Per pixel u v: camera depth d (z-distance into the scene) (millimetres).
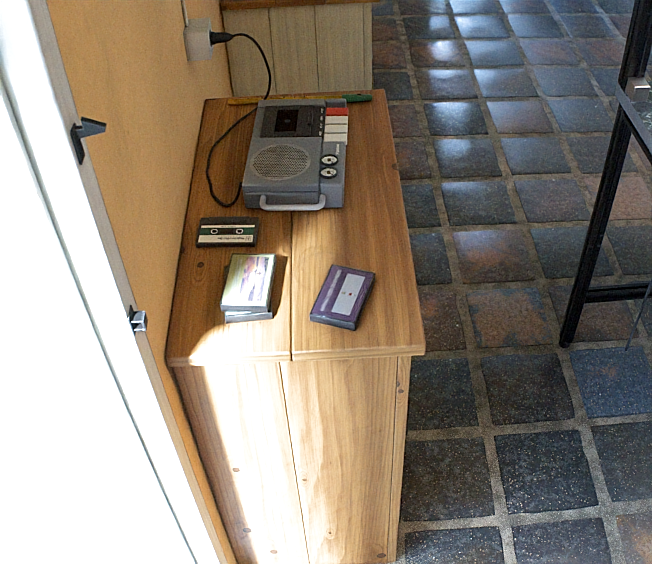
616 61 3222
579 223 2477
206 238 1247
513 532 1729
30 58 648
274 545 1598
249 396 1192
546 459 1864
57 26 684
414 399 2011
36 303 881
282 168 1295
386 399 1211
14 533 1750
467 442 1911
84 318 885
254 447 1302
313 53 1962
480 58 3244
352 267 1202
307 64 1986
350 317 1108
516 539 1716
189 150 1379
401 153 2767
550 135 2831
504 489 1811
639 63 1462
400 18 3534
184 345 1102
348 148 1423
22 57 646
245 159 1411
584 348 2110
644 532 1705
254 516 1494
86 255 828
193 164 1416
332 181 1265
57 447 1198
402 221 1274
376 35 3412
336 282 1158
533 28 3441
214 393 1183
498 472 1848
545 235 2438
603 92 3041
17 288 925
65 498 1326
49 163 734
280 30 1909
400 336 1101
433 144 2802
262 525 1525
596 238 1815
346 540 1591
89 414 1052
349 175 1366
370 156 1404
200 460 1327
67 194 764
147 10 1063
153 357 1033
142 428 1081
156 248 1082
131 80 967
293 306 1149
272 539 1575
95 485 1291
